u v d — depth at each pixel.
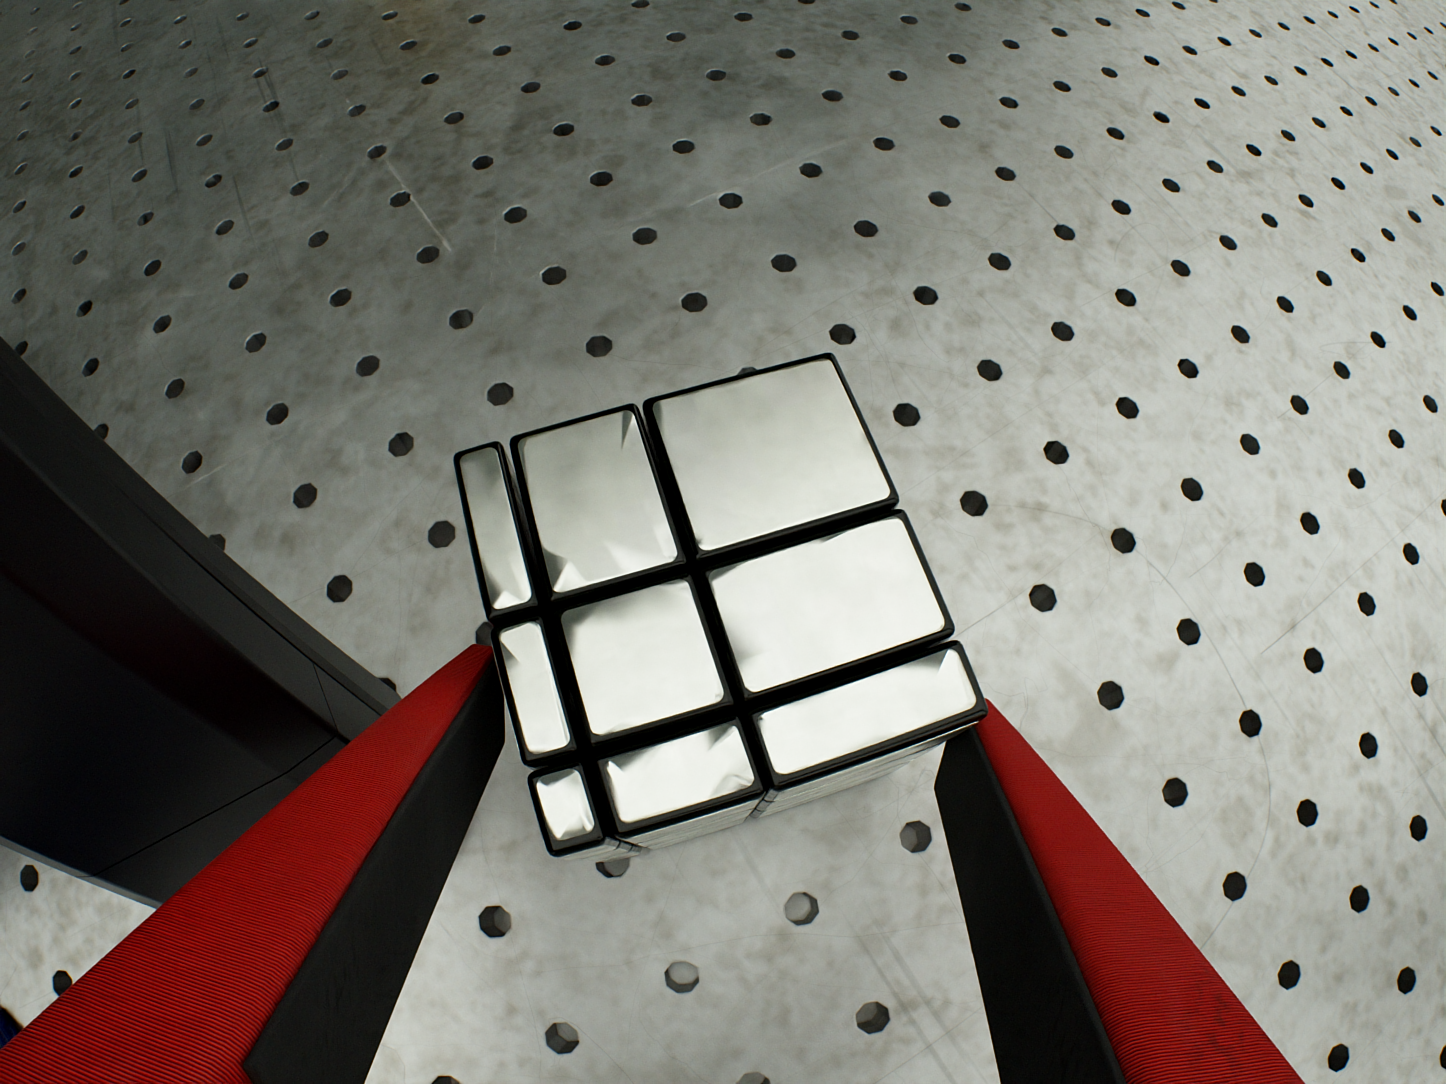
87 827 0.084
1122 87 0.242
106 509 0.069
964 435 0.183
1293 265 0.211
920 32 0.248
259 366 0.189
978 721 0.103
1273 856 0.143
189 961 0.053
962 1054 0.130
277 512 0.173
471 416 0.183
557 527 0.110
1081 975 0.066
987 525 0.174
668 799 0.096
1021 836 0.087
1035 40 0.250
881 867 0.145
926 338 0.194
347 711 0.116
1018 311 0.198
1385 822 0.145
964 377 0.190
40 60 0.260
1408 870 0.140
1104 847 0.084
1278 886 0.140
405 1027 0.130
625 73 0.235
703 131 0.223
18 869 0.135
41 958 0.128
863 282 0.201
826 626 0.105
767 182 0.215
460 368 0.189
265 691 0.092
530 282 0.199
